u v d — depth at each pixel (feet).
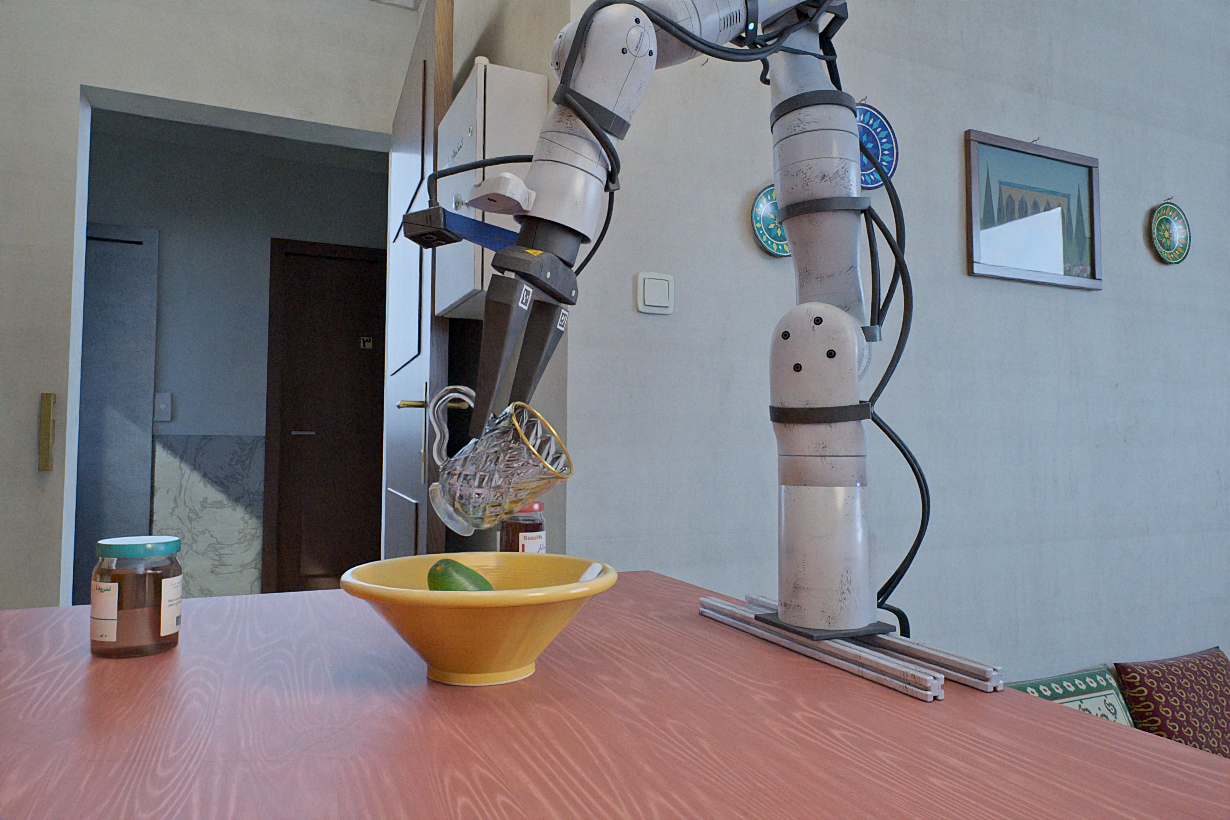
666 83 5.396
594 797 1.554
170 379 15.220
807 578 2.648
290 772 1.665
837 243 2.832
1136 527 7.228
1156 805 1.532
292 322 16.346
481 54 7.125
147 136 15.079
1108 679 6.654
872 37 6.176
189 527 15.201
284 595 3.627
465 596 2.039
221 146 15.565
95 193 14.846
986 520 6.455
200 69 8.978
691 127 5.463
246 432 15.724
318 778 1.636
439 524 6.273
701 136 5.493
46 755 1.749
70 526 8.631
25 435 8.162
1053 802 1.543
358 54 9.704
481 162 2.592
